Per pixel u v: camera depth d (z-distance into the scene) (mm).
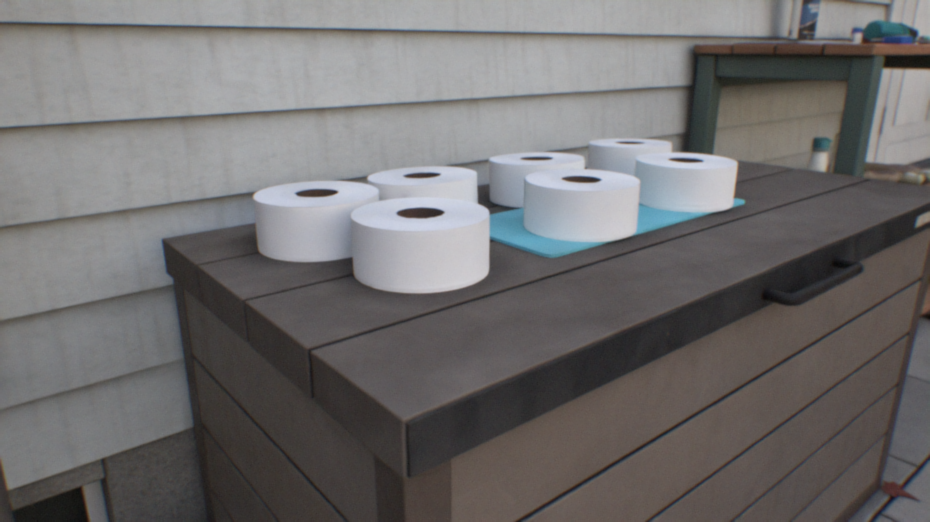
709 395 730
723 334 716
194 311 807
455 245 646
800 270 773
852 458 1138
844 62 1318
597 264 736
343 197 770
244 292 651
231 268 721
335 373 497
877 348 1081
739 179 1209
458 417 458
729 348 734
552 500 587
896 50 1325
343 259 752
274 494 698
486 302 626
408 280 646
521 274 703
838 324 937
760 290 717
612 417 612
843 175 1248
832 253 824
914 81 2498
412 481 463
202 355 818
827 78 1348
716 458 781
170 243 813
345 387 488
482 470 510
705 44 1522
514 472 537
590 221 797
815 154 1494
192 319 822
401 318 590
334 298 636
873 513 1243
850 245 856
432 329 566
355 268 688
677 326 621
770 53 1408
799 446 954
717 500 812
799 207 999
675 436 701
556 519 593
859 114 1308
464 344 538
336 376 497
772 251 784
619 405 615
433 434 447
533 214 834
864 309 993
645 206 986
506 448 523
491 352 524
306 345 536
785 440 912
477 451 501
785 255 769
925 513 1240
